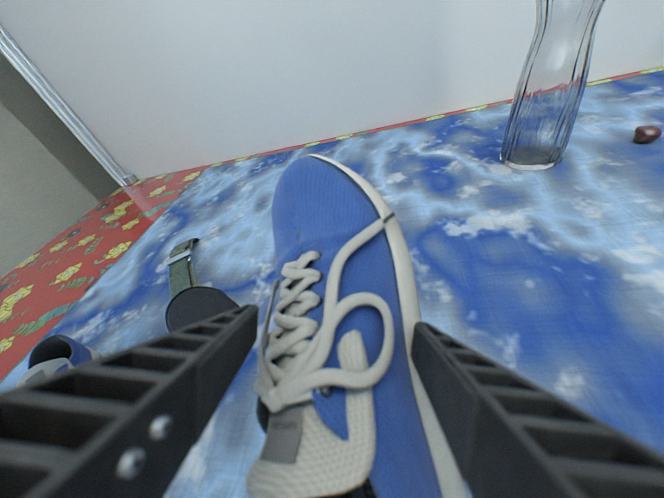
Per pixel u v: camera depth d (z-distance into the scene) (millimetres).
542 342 226
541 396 57
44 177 931
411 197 425
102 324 399
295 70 620
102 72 687
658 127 359
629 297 233
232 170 736
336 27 554
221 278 402
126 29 612
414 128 617
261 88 657
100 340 374
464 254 314
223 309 308
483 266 295
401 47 561
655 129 358
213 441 237
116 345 358
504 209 348
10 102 947
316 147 694
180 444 56
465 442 58
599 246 276
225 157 808
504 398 57
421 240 350
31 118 998
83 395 52
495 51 543
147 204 723
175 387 52
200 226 545
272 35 580
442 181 434
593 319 225
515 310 251
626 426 175
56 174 966
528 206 342
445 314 267
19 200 863
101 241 625
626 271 249
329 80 624
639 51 512
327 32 562
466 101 612
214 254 455
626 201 309
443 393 71
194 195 676
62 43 653
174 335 71
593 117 453
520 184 378
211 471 221
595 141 404
